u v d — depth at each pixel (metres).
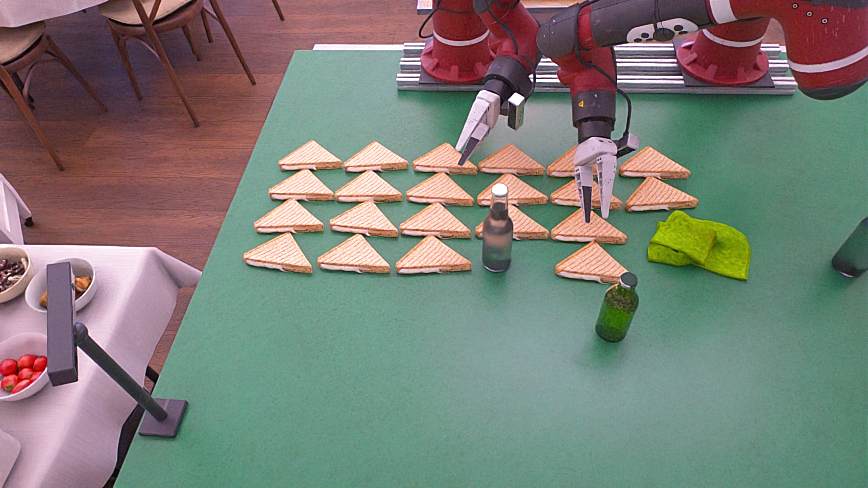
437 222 1.158
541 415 0.919
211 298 1.093
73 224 2.393
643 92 1.410
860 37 0.777
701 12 0.846
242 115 2.791
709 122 1.334
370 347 1.011
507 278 1.088
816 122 1.315
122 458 1.644
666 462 0.864
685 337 0.992
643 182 1.200
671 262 1.083
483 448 0.891
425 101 1.435
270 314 1.064
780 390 0.925
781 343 0.976
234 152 2.625
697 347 0.979
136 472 0.894
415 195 1.209
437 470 0.873
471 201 1.198
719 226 1.115
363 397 0.953
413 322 1.038
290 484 0.871
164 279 1.362
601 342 0.994
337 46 1.615
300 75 1.531
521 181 1.219
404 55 1.547
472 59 1.403
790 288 1.043
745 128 1.315
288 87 1.501
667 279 1.068
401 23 3.237
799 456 0.860
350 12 3.339
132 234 2.342
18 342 1.116
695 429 0.892
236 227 1.203
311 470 0.883
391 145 1.339
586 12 0.966
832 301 1.022
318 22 3.289
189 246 2.286
